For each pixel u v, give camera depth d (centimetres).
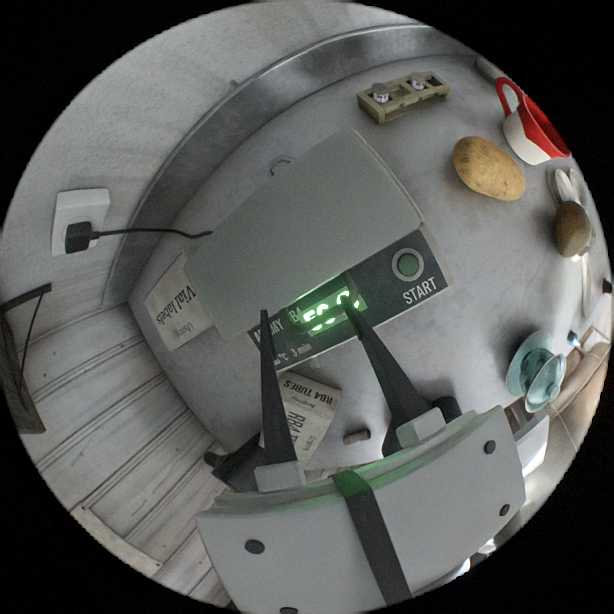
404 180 20.1
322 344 20.9
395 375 9.2
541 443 18.5
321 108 19.6
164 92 8.9
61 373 21.6
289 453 7.0
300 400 26.7
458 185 17.7
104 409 28.6
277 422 7.9
